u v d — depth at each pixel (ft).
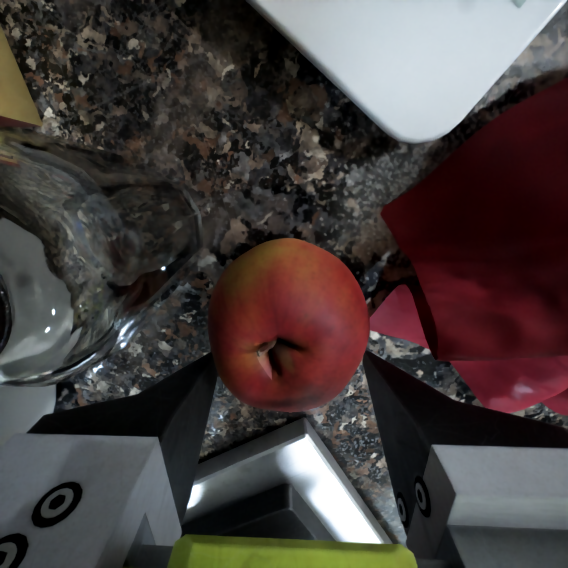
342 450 0.625
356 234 0.475
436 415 0.260
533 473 0.198
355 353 0.325
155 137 0.436
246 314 0.296
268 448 0.569
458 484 0.193
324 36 0.343
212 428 0.614
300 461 0.568
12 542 0.169
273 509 0.553
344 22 0.338
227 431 0.615
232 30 0.391
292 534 0.564
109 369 0.572
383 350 0.544
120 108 0.424
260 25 0.389
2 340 0.188
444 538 0.203
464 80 0.354
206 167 0.448
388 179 0.447
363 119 0.422
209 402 0.378
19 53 0.405
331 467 0.579
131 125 0.431
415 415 0.260
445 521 0.201
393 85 0.357
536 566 0.178
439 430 0.241
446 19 0.335
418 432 0.242
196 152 0.441
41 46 0.402
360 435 0.610
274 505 0.559
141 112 0.425
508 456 0.210
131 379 0.578
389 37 0.342
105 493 0.193
